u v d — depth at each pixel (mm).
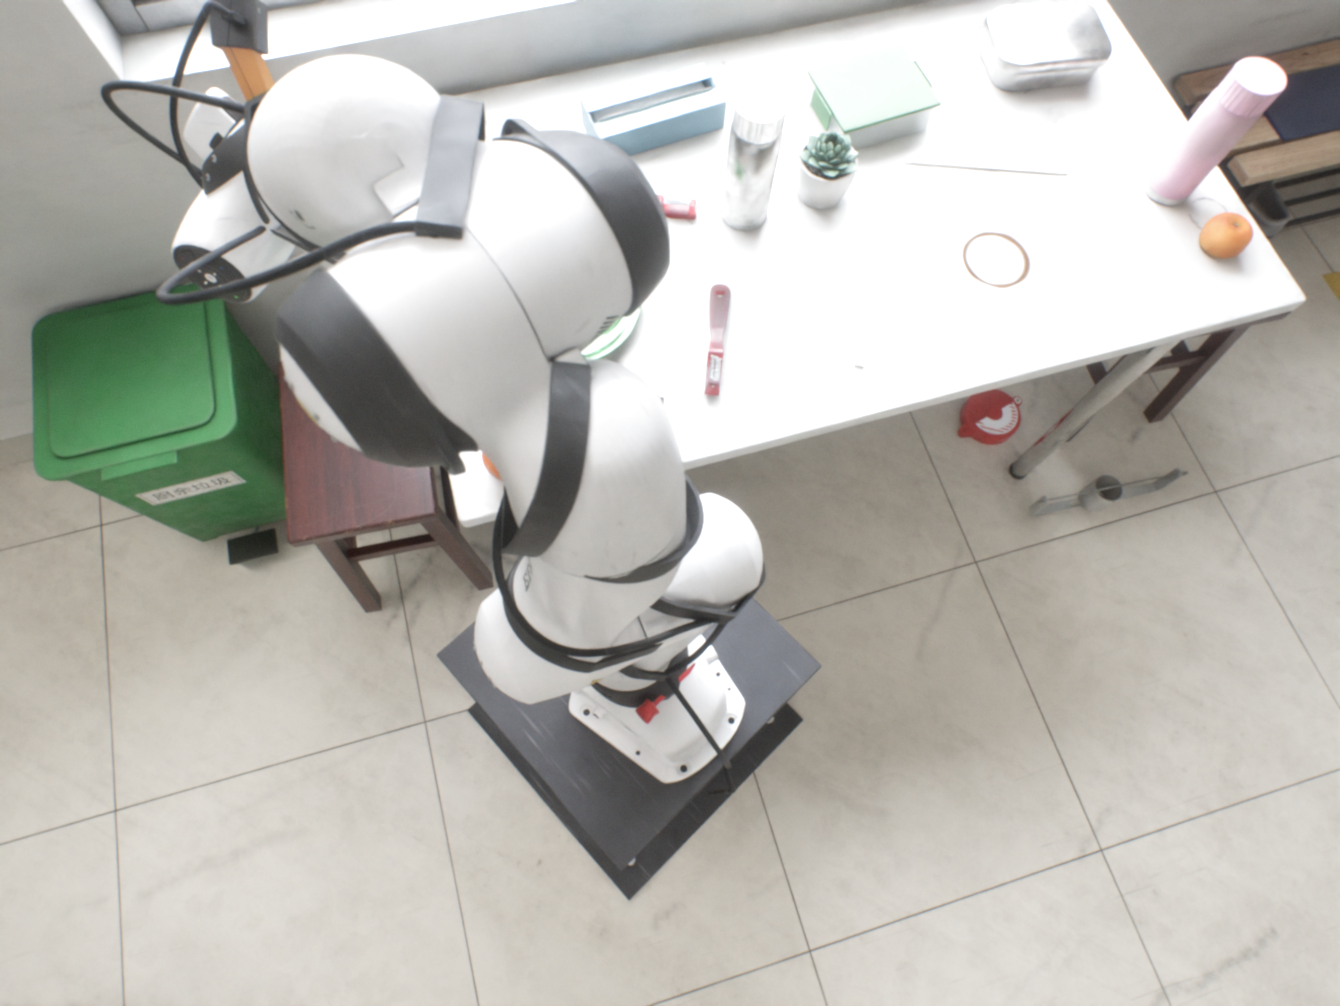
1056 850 1553
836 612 1712
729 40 1308
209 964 1456
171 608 1685
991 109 1243
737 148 1017
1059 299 1121
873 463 1835
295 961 1460
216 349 1379
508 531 508
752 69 1262
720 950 1481
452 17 1148
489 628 639
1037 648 1693
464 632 1016
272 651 1658
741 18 1276
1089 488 1755
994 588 1737
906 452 1847
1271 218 1902
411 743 1600
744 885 1521
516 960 1468
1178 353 1734
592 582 506
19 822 1533
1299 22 1674
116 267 1372
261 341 1656
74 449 1299
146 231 1322
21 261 1306
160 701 1617
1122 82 1269
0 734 1589
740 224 1136
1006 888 1528
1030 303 1118
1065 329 1104
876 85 1186
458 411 402
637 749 962
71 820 1536
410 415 388
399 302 377
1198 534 1791
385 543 1473
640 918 1497
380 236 387
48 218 1248
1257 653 1698
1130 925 1510
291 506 1305
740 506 1792
